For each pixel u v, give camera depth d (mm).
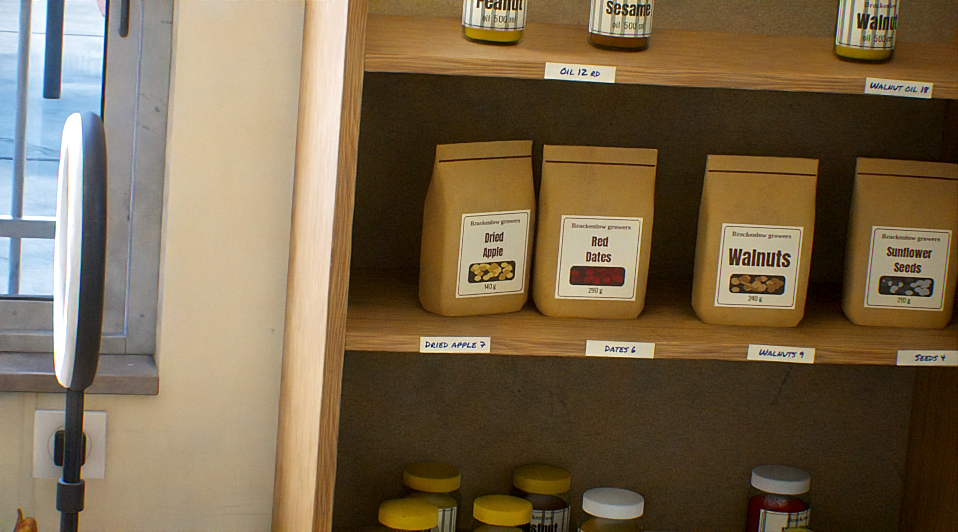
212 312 3197
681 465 3324
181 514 3244
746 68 2918
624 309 3028
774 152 3258
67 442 2744
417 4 3138
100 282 2583
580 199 2995
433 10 3143
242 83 3144
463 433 3263
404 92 3158
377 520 3267
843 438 3357
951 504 3224
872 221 3065
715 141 3241
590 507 3086
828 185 3280
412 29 3022
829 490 3369
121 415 3204
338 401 2889
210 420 3226
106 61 3197
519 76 2852
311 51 3049
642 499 3102
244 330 3209
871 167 3078
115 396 3198
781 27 3226
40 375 3155
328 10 2929
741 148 3249
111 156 3220
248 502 3257
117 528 3233
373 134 3162
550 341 2923
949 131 3273
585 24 3180
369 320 2938
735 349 2964
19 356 3219
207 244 3178
